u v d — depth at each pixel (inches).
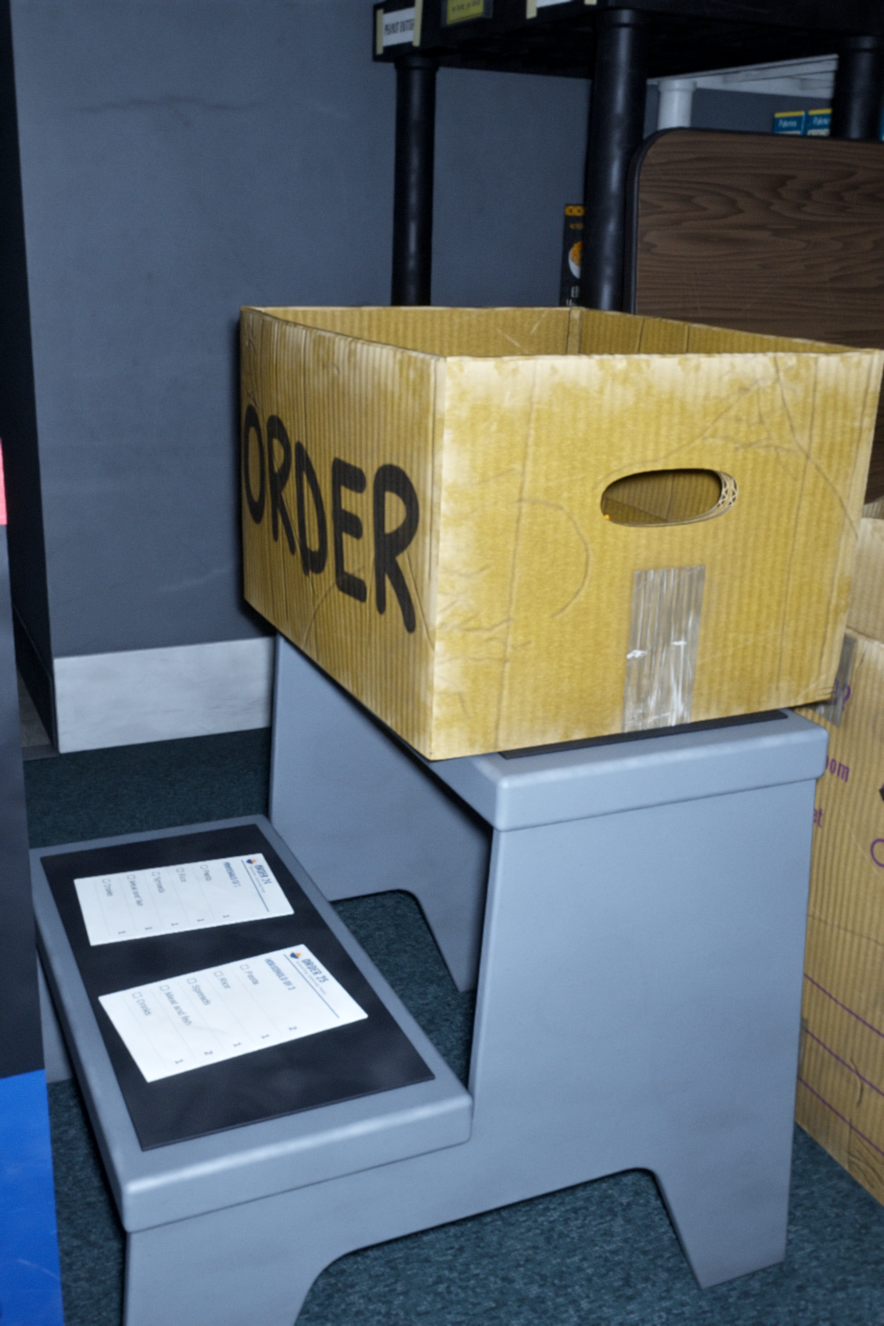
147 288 63.61
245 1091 29.64
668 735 30.16
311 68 63.64
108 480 65.60
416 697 28.33
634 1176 39.59
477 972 48.56
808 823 31.72
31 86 58.97
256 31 62.12
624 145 47.70
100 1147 29.20
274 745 42.48
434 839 46.00
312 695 42.39
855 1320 34.65
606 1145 32.22
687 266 45.75
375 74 64.96
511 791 27.67
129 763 67.51
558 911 29.37
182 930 36.09
